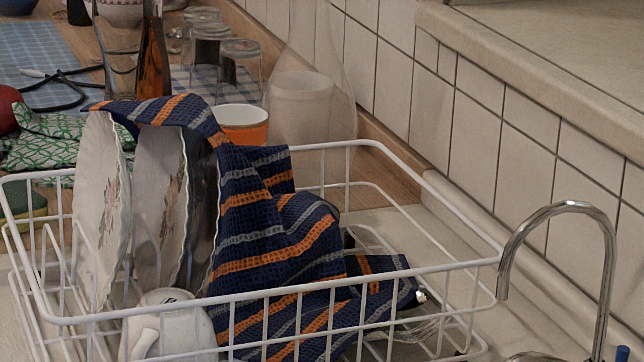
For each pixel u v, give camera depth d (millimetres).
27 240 1376
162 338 1029
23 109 1637
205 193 1216
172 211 1213
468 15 1392
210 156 1206
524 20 1377
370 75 1649
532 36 1317
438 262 1364
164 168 1244
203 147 1227
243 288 1189
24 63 1965
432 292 1276
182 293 1123
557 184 1233
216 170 1187
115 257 1172
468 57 1334
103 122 1194
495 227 1346
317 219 1237
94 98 1826
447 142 1454
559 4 1450
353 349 1214
